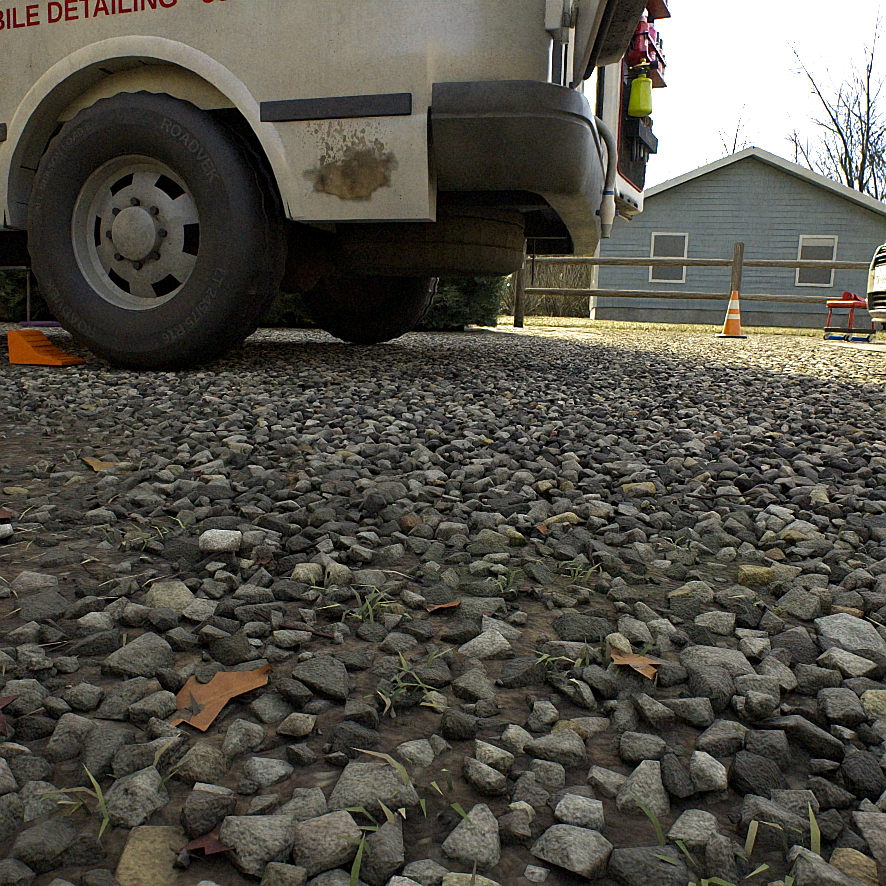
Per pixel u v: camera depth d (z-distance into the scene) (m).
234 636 0.376
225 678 0.341
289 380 1.751
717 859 0.229
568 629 0.402
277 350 3.062
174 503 0.638
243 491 0.700
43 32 1.762
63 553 0.489
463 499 0.704
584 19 1.394
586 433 1.096
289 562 0.501
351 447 0.911
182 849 0.234
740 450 0.959
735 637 0.413
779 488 0.764
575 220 2.142
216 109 1.796
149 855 0.229
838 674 0.355
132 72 1.829
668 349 3.885
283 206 1.888
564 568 0.494
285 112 1.652
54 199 1.835
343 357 2.691
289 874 0.215
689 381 1.984
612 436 1.042
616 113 3.139
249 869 0.226
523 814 0.252
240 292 1.775
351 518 0.628
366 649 0.378
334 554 0.535
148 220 1.799
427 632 0.397
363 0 1.559
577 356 3.002
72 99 1.878
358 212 1.697
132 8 1.692
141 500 0.642
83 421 1.055
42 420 1.080
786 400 1.555
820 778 0.269
